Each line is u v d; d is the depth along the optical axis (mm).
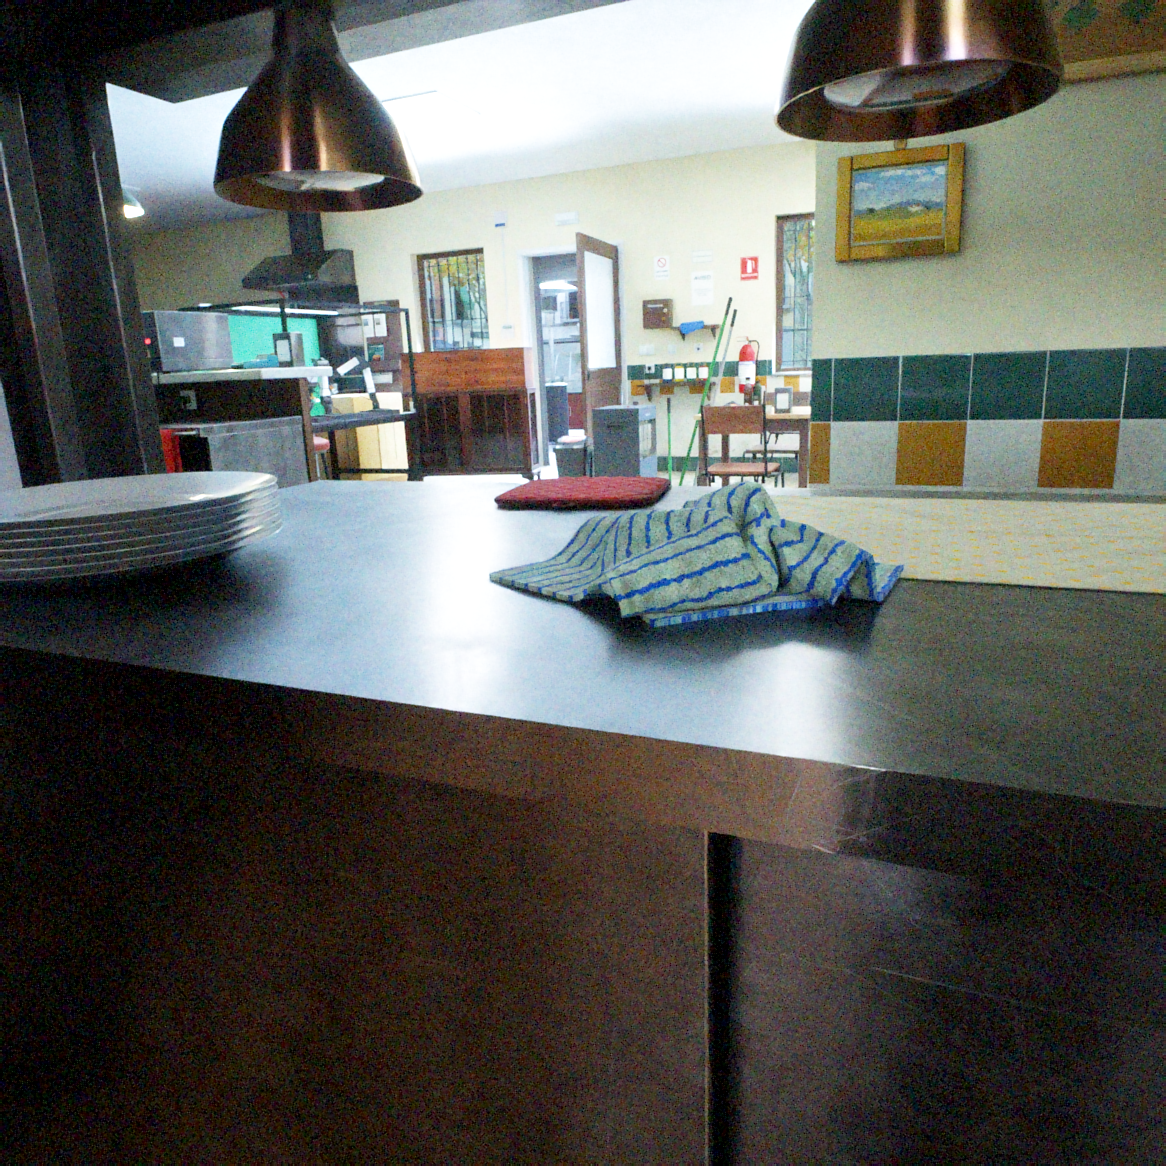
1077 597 511
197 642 496
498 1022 459
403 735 397
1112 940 360
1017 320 1755
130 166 6932
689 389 7890
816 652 435
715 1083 464
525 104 5813
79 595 620
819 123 597
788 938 422
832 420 1948
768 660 427
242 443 3172
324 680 425
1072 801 286
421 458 7976
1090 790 288
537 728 365
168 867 541
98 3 697
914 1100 417
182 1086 601
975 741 328
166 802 525
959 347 1810
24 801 589
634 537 560
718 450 7927
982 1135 407
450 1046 479
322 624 521
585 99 5760
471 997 462
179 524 613
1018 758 313
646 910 401
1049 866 294
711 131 6697
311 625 520
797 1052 437
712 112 6182
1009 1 446
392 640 484
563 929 424
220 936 538
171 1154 632
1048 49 458
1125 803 279
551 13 765
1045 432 1784
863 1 462
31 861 605
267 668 446
